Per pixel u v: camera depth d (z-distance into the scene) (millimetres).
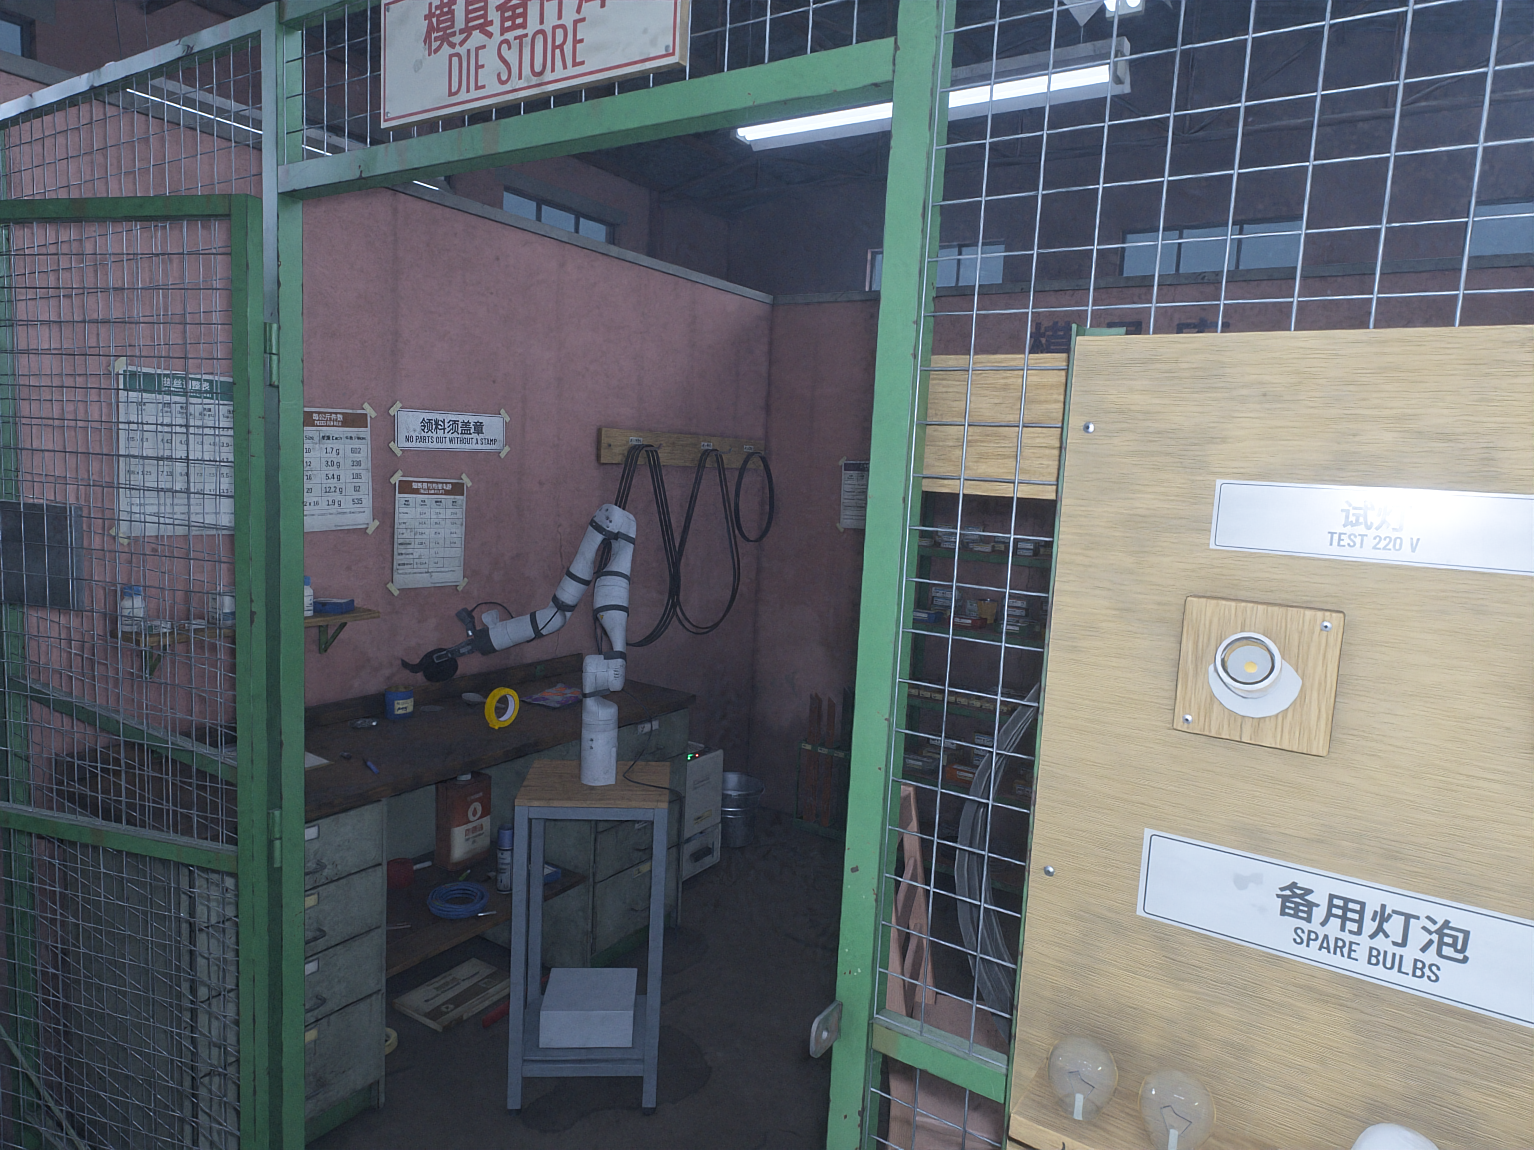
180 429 2361
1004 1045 2072
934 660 4146
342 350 2701
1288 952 693
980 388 895
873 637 927
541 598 3440
